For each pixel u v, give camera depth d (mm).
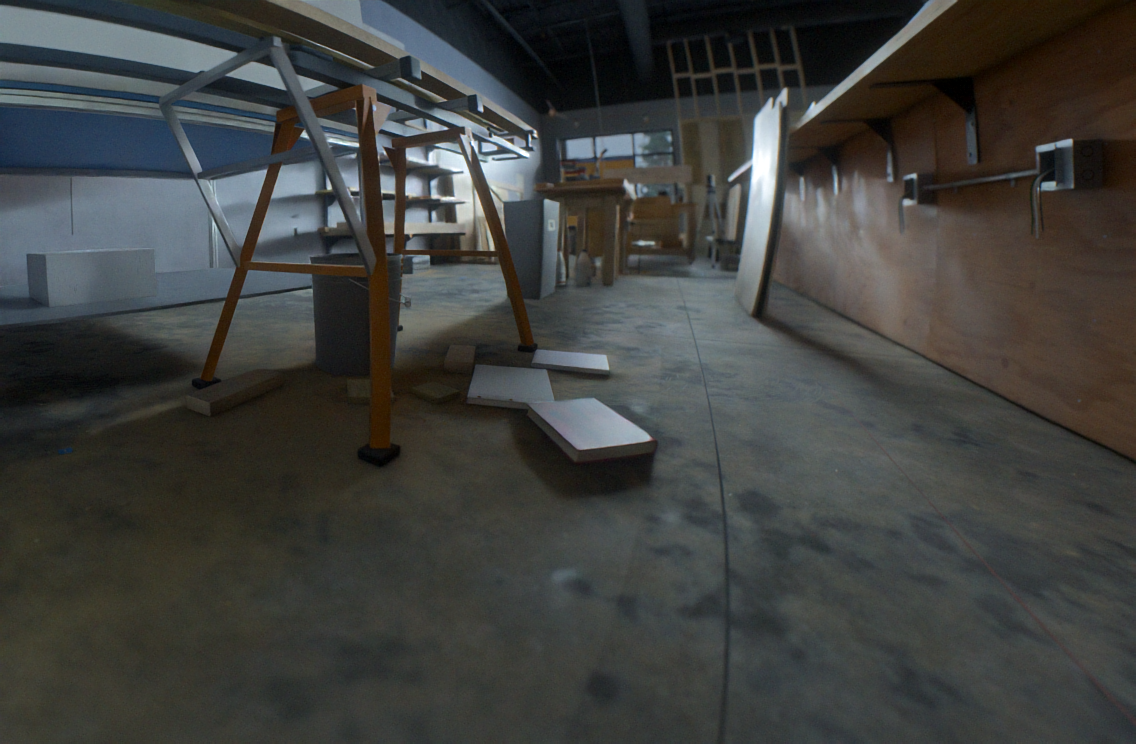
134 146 1872
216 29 733
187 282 2034
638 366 1045
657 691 195
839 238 1059
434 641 349
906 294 551
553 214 2458
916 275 503
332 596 443
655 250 4658
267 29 968
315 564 506
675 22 4500
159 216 3010
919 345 468
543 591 378
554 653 288
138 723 277
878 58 387
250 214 3494
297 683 322
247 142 1896
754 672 156
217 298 1477
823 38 3495
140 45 1207
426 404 1020
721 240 3808
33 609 415
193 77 963
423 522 566
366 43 1022
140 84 1216
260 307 2657
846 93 581
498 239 1342
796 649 147
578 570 392
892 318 622
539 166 8773
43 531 575
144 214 2941
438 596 414
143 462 812
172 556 534
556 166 8854
